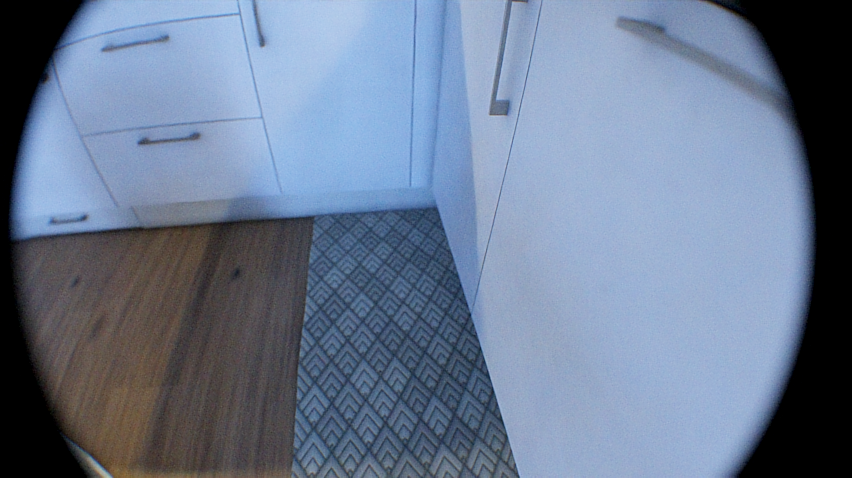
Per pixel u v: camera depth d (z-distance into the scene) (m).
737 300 0.206
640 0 0.262
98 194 1.098
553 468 0.473
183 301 1.050
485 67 0.645
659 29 0.243
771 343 0.178
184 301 1.050
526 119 0.500
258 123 1.037
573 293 0.412
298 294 1.090
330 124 1.073
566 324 0.431
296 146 1.105
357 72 0.981
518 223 0.555
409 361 0.929
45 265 1.124
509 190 0.581
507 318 0.629
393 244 1.263
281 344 0.959
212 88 0.946
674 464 0.255
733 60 0.190
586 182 0.372
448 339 0.980
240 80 0.945
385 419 0.815
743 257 0.201
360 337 0.979
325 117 1.056
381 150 1.156
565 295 0.430
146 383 0.845
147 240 1.247
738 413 0.199
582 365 0.399
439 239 1.285
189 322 0.995
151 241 1.244
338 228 1.315
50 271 1.105
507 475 0.724
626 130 0.303
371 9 0.876
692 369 0.244
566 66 0.386
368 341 0.970
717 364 0.221
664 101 0.256
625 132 0.305
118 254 1.187
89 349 0.899
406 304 1.067
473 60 0.709
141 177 1.088
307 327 0.993
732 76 0.169
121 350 0.909
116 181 1.080
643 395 0.298
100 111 0.922
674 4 0.229
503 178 0.604
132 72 0.873
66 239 1.234
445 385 0.882
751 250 0.194
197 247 1.229
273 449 0.756
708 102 0.216
